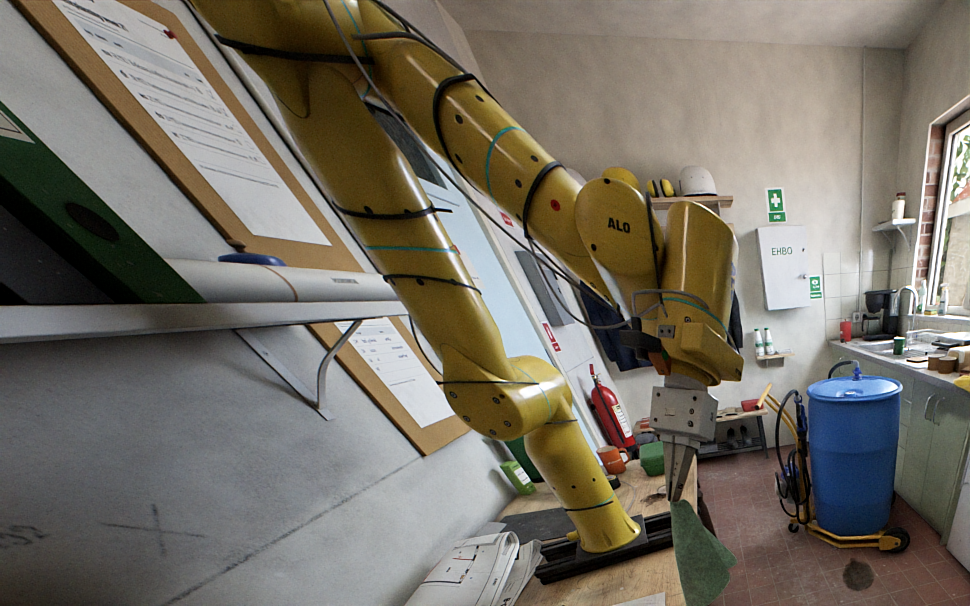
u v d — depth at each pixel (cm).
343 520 73.2
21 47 48.4
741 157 229.1
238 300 47.0
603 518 84.0
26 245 30.5
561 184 44.8
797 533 233.4
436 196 128.9
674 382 47.9
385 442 86.1
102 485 46.5
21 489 41.2
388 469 85.2
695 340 43.8
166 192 59.0
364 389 83.6
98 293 33.6
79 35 53.0
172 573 50.4
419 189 45.9
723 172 231.3
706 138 220.0
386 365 89.9
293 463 67.2
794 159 236.1
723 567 66.0
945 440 183.2
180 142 61.3
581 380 221.4
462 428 110.7
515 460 135.4
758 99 215.6
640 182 224.4
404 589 82.2
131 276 35.8
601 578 86.5
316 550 67.5
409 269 47.2
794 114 223.3
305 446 69.7
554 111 198.8
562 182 44.9
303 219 78.4
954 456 178.9
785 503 267.3
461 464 108.3
